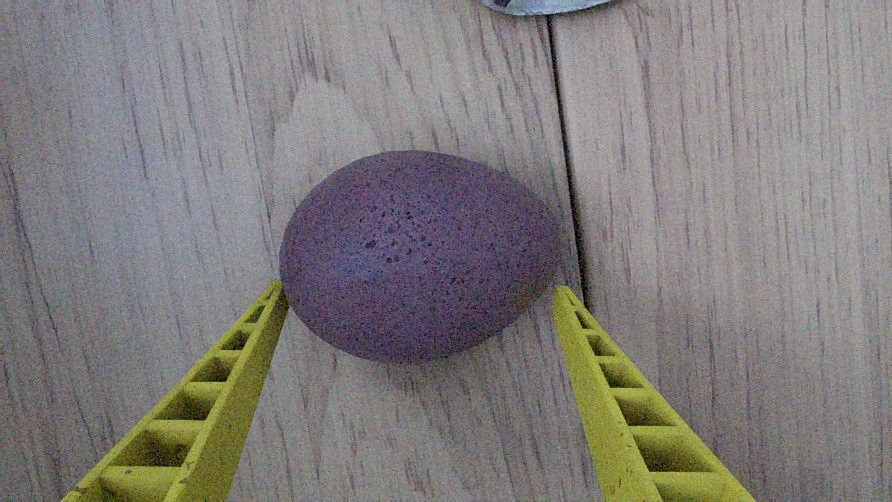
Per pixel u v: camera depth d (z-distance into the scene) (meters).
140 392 0.197
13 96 0.185
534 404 0.205
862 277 0.208
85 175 0.189
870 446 0.215
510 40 0.192
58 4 0.183
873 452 0.215
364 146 0.193
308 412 0.201
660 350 0.206
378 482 0.205
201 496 0.107
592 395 0.134
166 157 0.190
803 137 0.201
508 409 0.205
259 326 0.147
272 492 0.203
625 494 0.111
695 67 0.196
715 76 0.197
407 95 0.192
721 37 0.196
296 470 0.203
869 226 0.206
